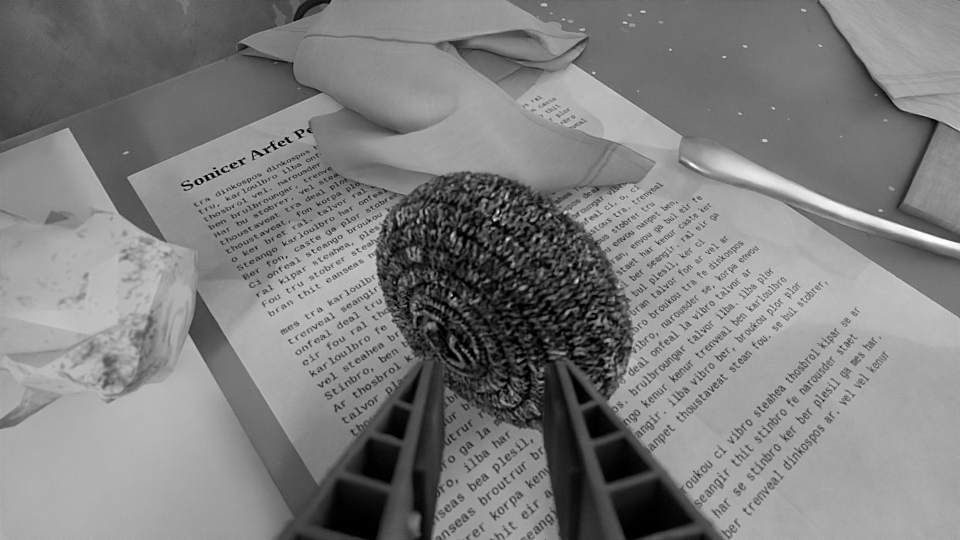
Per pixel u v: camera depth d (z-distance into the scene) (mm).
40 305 135
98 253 143
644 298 205
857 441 175
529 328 126
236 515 159
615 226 226
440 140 208
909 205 230
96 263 141
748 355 192
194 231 221
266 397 180
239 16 1313
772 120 267
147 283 144
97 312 139
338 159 224
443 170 215
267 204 230
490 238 123
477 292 130
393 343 192
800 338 196
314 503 64
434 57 251
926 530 160
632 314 201
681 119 266
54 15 1089
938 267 216
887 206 235
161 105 266
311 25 295
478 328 136
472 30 264
